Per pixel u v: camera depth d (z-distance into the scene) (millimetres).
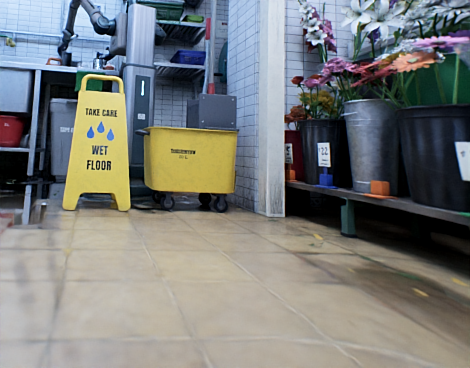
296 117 1511
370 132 1138
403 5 1441
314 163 1370
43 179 2476
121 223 1150
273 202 1437
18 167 2948
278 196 1442
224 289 642
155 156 1433
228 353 439
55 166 2518
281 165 1459
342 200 1162
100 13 2169
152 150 1448
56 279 649
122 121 1483
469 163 842
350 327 540
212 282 673
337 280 727
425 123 929
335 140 1335
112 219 1206
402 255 981
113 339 456
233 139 1465
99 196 1745
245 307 571
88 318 508
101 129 1455
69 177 1366
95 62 2598
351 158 1198
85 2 2198
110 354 423
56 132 2523
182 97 3201
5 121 2469
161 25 2924
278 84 1497
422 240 1156
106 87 3043
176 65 2790
